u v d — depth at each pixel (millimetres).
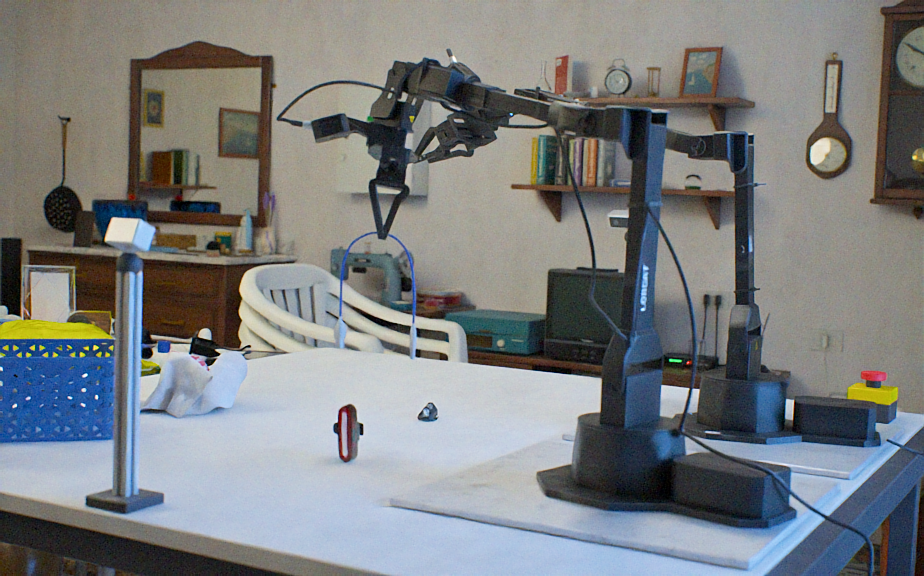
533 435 1819
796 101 4594
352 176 5382
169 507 1345
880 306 4482
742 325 1813
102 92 6268
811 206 4585
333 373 2353
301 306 3823
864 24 4465
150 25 6094
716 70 4616
